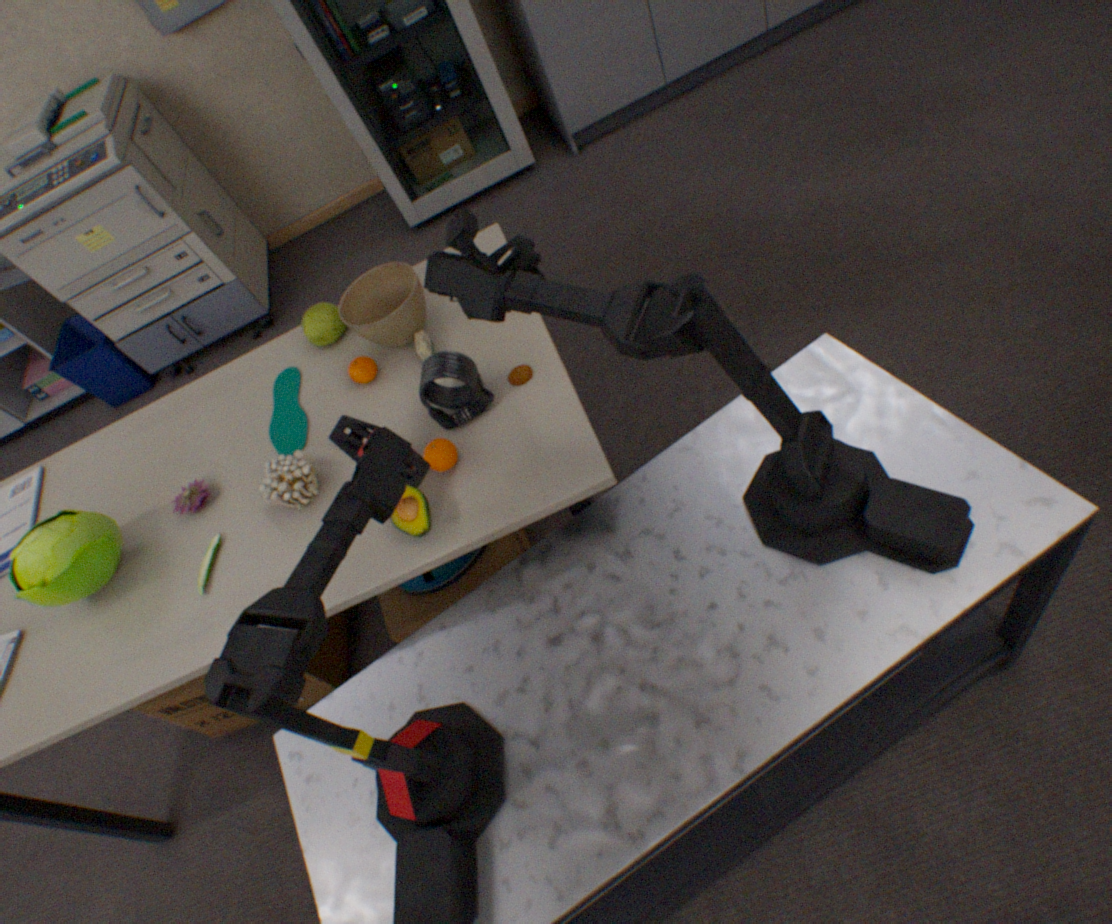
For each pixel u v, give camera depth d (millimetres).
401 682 1133
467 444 1244
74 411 3366
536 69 2910
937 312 1901
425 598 1701
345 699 1153
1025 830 1238
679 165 2693
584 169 2918
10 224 2452
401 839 936
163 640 1249
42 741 1224
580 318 860
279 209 3419
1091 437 1570
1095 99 2115
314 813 1061
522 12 2564
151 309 2873
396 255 3083
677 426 2007
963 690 1297
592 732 976
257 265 3154
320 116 3158
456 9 2493
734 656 963
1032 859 1213
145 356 3025
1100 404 1604
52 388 3320
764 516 1052
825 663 915
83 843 1956
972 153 2176
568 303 861
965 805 1288
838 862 1310
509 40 3132
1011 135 2158
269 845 1748
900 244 2079
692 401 2037
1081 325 1728
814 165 2411
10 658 1368
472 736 1028
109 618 1335
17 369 3409
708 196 2527
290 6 2357
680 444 1192
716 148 2668
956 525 900
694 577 1049
